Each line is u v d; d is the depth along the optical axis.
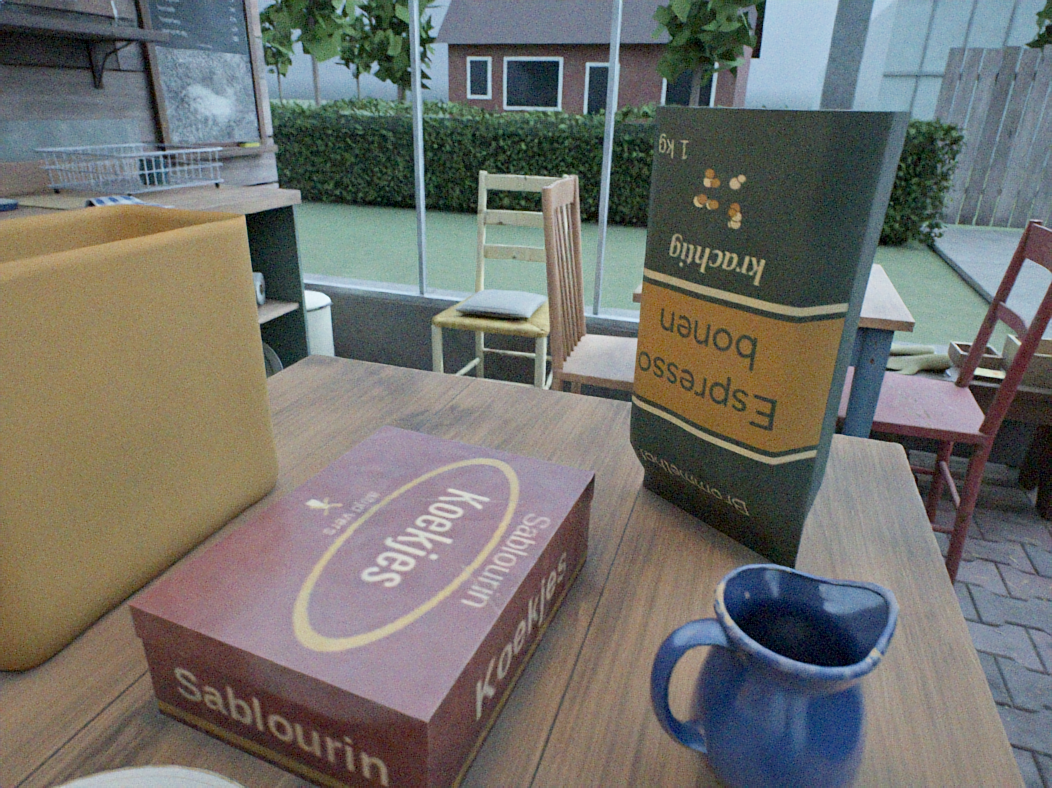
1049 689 1.553
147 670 0.352
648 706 0.337
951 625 0.396
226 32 2.672
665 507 0.503
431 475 0.410
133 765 0.303
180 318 0.403
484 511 0.375
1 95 1.960
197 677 0.303
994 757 0.316
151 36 2.130
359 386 0.701
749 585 0.291
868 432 1.705
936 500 2.130
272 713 0.289
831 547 0.462
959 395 1.931
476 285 2.816
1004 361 2.238
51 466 0.342
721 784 0.292
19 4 2.044
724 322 0.389
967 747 0.321
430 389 0.698
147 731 0.319
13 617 0.334
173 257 0.391
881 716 0.335
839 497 0.522
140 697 0.337
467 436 0.602
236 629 0.289
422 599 0.309
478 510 0.376
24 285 0.316
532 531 0.359
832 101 2.237
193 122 2.585
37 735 0.316
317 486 0.396
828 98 2.237
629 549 0.455
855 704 0.257
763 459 0.394
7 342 0.312
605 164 2.629
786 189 0.342
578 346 2.249
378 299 3.158
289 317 2.461
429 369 3.201
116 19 2.278
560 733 0.322
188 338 0.411
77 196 2.030
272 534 0.352
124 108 2.328
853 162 0.332
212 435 0.445
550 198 1.871
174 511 0.422
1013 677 1.583
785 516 0.414
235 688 0.294
